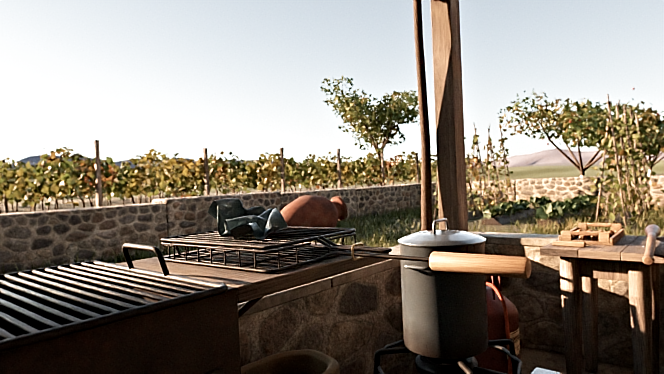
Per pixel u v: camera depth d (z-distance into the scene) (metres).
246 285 0.592
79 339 0.436
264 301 1.409
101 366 0.451
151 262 0.798
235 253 0.836
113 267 0.733
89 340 0.443
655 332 1.928
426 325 1.238
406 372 2.038
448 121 2.535
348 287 1.735
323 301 1.625
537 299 2.381
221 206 0.813
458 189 2.527
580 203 9.187
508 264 0.550
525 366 2.196
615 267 1.751
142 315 0.484
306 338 1.555
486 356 1.789
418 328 1.255
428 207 2.547
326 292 1.638
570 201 8.825
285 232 0.840
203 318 0.541
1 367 0.388
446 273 1.213
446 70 2.529
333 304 1.666
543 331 2.368
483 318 1.255
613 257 1.683
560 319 2.314
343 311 1.709
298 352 1.334
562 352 2.314
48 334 0.400
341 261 0.740
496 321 1.786
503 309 1.783
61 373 0.423
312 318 1.579
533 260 2.385
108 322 0.440
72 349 0.431
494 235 2.555
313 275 0.688
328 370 1.191
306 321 1.556
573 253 1.768
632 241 1.907
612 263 1.757
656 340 1.927
